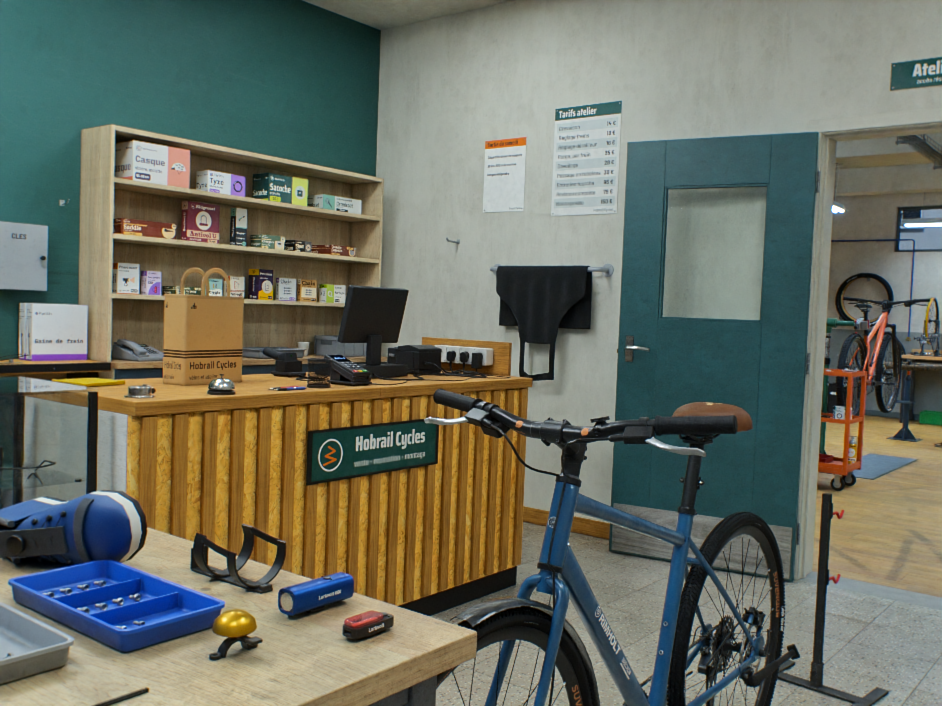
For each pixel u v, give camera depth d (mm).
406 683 911
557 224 5061
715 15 4473
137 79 4563
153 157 4382
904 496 6467
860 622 3680
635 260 4515
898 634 3554
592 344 4933
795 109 4237
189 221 4656
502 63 5280
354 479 3146
